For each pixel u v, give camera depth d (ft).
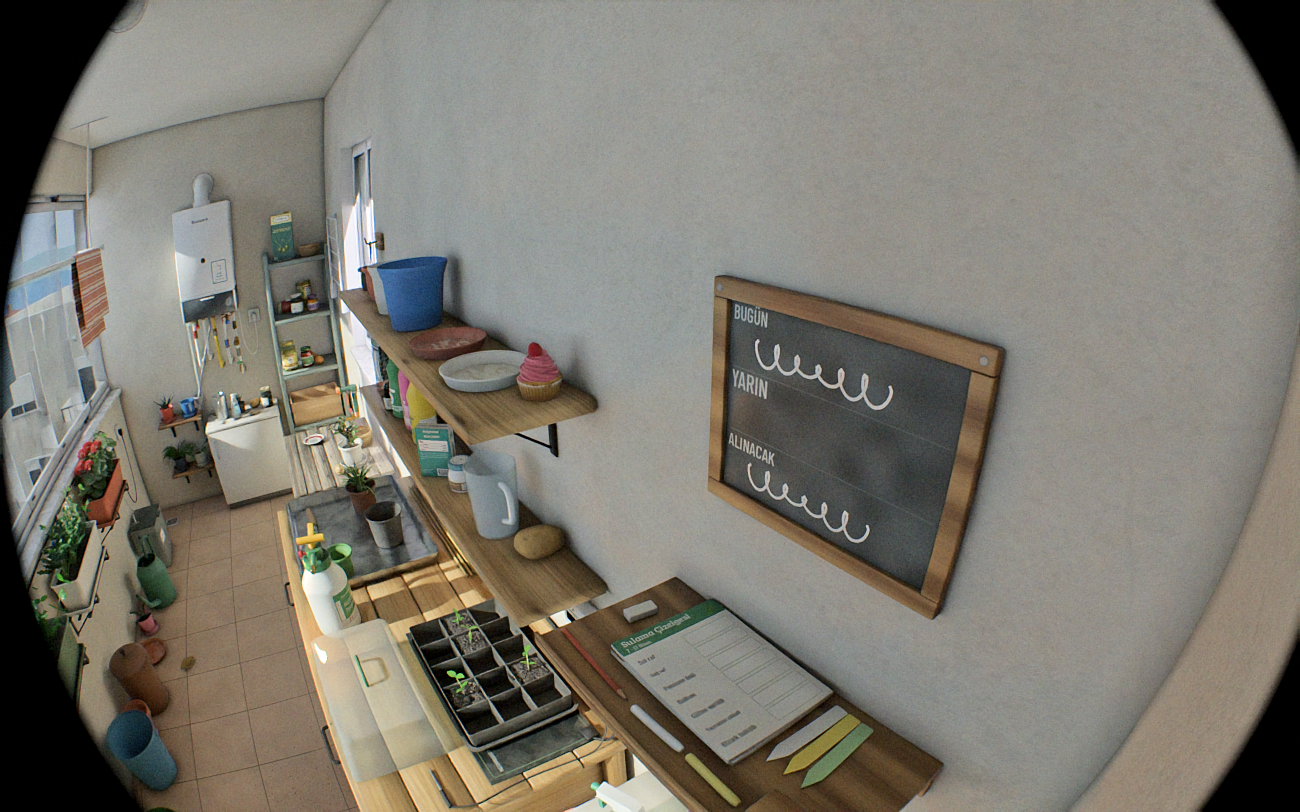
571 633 2.265
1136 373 0.994
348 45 6.651
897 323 1.446
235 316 10.592
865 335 1.535
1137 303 0.962
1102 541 1.112
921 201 1.348
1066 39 0.906
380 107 5.649
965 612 1.469
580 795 3.589
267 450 10.882
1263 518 0.621
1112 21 0.797
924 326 1.408
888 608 1.699
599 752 3.446
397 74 4.909
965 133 1.196
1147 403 0.982
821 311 1.637
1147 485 1.003
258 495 10.939
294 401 11.912
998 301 1.248
